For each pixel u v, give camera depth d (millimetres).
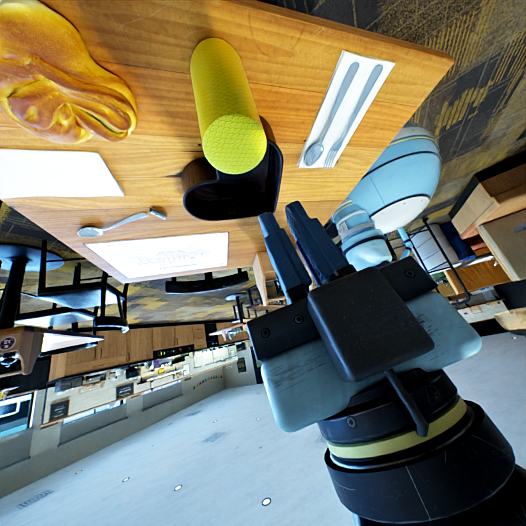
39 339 1231
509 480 63
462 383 3404
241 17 247
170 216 547
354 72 325
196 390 9323
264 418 5226
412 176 760
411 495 58
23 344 1128
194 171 398
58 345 1679
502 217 2241
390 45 309
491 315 6229
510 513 55
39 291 1387
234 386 10494
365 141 467
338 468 79
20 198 397
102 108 268
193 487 3142
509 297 5920
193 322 6300
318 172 525
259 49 278
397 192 784
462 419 71
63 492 4027
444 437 65
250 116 214
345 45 296
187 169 409
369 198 821
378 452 67
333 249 124
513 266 2122
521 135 1690
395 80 358
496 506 57
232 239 739
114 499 3355
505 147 1804
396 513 59
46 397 3729
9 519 3554
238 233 710
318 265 123
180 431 5864
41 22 200
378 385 78
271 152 425
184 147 380
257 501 2540
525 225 1683
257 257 893
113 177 397
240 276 1255
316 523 2058
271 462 3274
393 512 59
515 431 2042
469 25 908
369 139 465
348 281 79
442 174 1966
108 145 346
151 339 4959
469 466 58
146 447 5296
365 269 81
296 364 86
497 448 62
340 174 552
